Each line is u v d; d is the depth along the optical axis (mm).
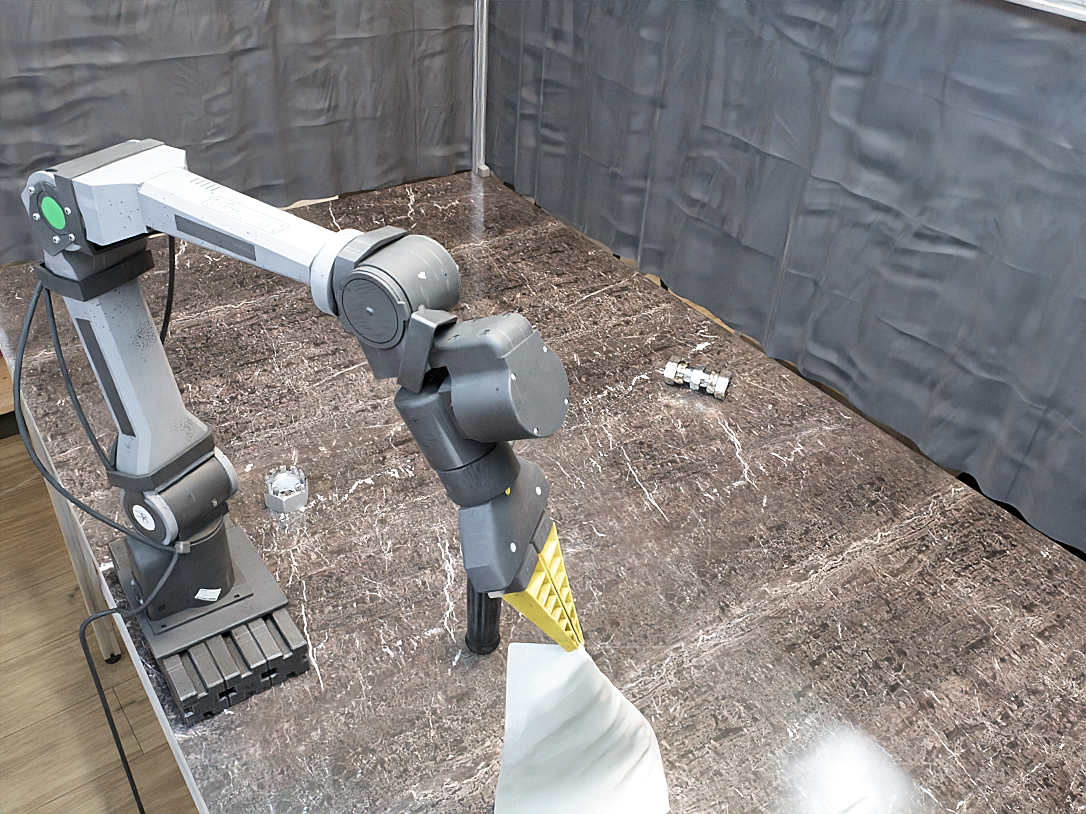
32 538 2261
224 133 1602
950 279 1149
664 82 1441
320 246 593
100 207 636
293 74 1631
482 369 553
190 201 621
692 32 1373
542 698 700
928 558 1086
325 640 937
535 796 764
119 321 750
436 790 813
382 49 1692
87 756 1807
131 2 1421
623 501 1134
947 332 1177
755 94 1306
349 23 1639
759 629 984
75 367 1287
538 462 1184
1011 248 1064
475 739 856
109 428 1185
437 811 798
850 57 1161
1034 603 1039
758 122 1316
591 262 1636
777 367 1399
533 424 554
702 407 1303
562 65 1635
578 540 1075
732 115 1353
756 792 831
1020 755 878
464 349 552
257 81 1597
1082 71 947
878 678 941
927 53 1085
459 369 562
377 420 1233
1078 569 1087
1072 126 970
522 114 1765
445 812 797
